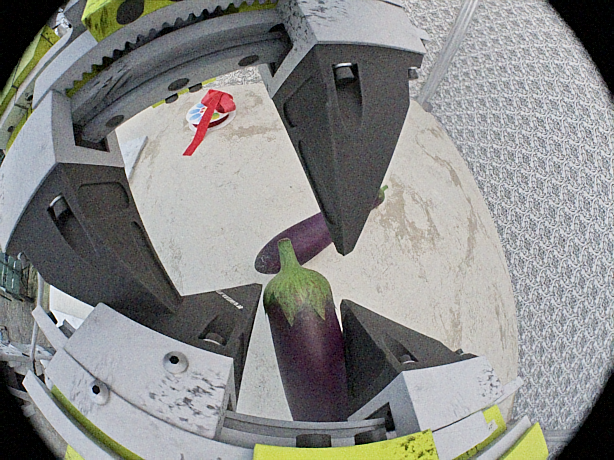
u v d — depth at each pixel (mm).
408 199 338
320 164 57
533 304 222
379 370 54
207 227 276
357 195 60
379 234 302
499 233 339
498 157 309
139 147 314
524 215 260
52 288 172
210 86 420
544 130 155
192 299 64
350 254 284
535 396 115
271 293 85
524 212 260
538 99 136
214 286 245
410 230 312
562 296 143
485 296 279
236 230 279
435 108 480
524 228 263
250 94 421
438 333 248
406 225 315
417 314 258
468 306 269
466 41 242
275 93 58
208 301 67
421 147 410
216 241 269
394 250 294
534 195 226
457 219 338
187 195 292
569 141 97
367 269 278
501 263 314
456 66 327
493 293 283
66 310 169
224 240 271
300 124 55
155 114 376
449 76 371
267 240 279
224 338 53
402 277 279
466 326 254
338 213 62
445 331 250
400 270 283
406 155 387
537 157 197
